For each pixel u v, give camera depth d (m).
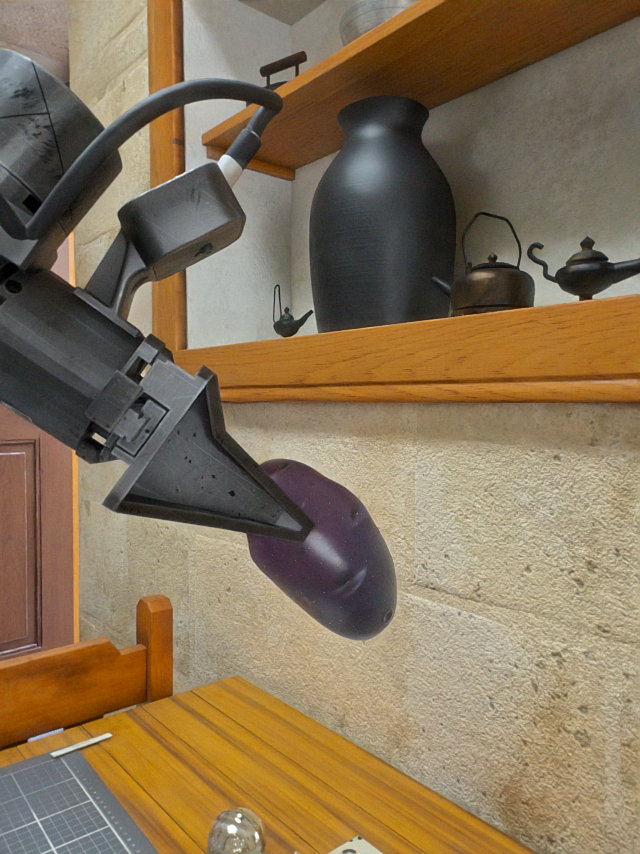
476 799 0.672
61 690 0.822
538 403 0.605
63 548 2.400
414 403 0.722
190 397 0.230
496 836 0.615
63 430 0.264
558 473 0.592
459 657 0.683
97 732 0.803
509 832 0.643
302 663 0.885
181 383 0.230
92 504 1.439
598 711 0.571
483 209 0.906
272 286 1.210
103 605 1.406
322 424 0.840
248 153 0.290
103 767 0.727
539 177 0.841
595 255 0.619
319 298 0.870
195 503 0.261
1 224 0.243
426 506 0.711
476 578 0.663
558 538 0.594
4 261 0.256
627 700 0.551
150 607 0.889
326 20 1.143
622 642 0.553
